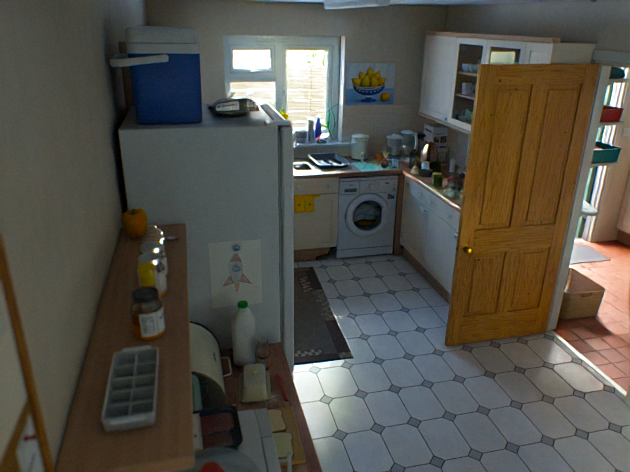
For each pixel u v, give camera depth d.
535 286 3.911
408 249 5.149
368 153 5.570
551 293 3.968
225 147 1.993
